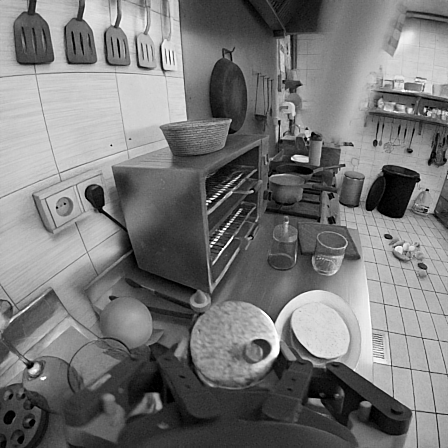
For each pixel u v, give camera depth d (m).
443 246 1.803
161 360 0.110
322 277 0.524
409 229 2.154
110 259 0.563
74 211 0.399
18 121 0.293
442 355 0.894
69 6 0.294
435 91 1.753
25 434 0.192
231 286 0.522
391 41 0.413
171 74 0.633
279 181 1.025
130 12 0.425
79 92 0.387
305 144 1.805
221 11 0.792
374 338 1.178
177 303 0.468
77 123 0.404
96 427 0.057
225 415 0.067
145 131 0.596
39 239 0.374
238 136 0.684
